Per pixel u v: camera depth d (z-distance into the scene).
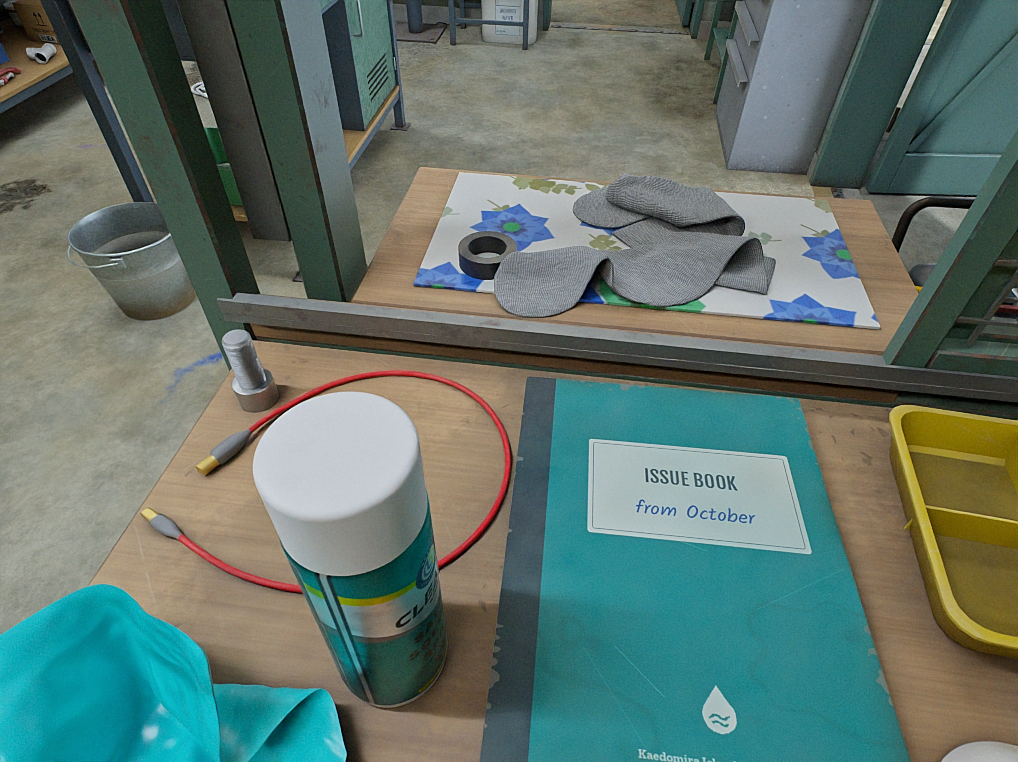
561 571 0.384
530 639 0.355
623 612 0.367
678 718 0.328
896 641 0.376
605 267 0.591
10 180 2.560
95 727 0.310
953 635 0.369
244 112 0.494
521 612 0.366
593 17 4.194
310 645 0.369
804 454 0.451
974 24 2.149
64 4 1.646
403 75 3.436
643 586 0.378
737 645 0.355
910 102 2.313
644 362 0.521
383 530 0.231
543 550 0.394
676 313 0.590
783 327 0.578
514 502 0.419
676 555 0.393
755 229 0.688
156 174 0.491
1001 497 0.445
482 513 0.434
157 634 0.308
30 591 1.344
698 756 0.316
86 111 3.034
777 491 0.428
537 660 0.347
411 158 2.758
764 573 0.386
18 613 1.311
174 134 0.467
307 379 0.523
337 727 0.322
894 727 0.327
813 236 0.679
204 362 1.838
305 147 0.507
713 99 3.212
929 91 2.284
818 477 0.437
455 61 3.596
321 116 0.520
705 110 3.155
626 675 0.342
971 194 2.548
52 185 2.539
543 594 0.374
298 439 0.237
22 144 2.781
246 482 0.450
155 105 0.451
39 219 2.362
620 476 0.435
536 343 0.523
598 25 4.079
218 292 0.568
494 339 0.527
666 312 0.591
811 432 0.489
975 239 0.416
